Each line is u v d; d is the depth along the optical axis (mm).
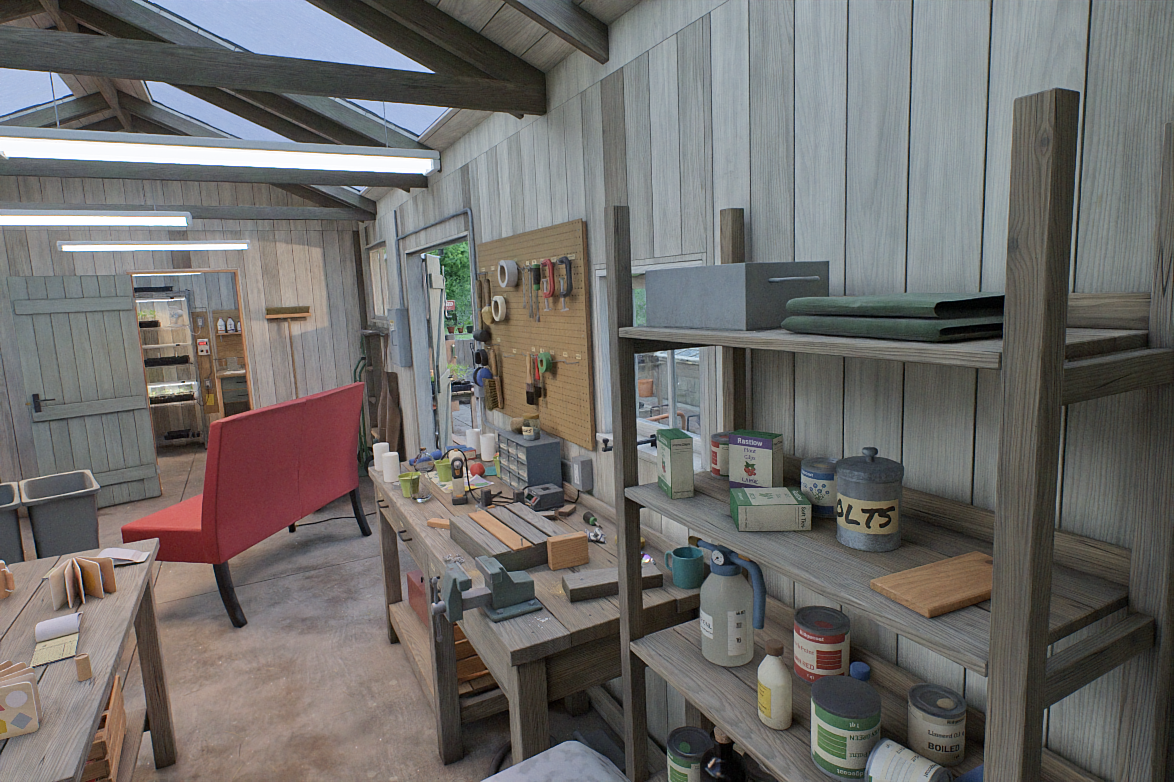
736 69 1552
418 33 2268
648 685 2238
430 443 5019
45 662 1587
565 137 2362
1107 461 956
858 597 921
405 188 4455
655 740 2235
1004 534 719
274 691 2865
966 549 1064
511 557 1888
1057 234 655
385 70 2192
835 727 1063
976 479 1134
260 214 5230
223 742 2546
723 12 1571
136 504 5686
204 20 3089
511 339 2984
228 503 3428
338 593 3792
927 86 1139
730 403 1603
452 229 3697
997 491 721
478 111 3001
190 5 2975
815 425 1448
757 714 1246
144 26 3058
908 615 867
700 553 1791
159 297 7751
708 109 1656
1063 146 644
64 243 4635
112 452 5621
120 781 2053
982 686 1164
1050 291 659
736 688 1329
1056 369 679
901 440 1260
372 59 2917
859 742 1055
